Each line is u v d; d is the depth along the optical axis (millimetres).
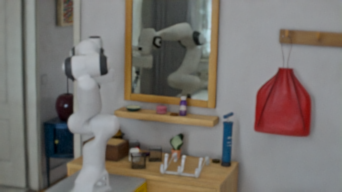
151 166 3241
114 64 3552
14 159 5137
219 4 3261
